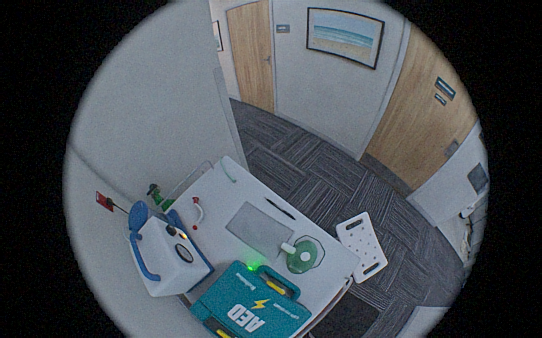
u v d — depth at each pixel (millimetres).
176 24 218
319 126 1948
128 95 301
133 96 326
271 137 2116
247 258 445
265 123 2291
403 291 943
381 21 360
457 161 622
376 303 959
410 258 1140
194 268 308
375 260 800
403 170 1353
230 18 1086
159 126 538
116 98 254
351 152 1851
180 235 384
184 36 303
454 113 429
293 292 384
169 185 794
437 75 366
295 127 2219
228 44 1611
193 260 322
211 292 314
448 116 512
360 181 1712
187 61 423
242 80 2206
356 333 509
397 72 691
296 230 488
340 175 1763
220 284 329
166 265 243
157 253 255
